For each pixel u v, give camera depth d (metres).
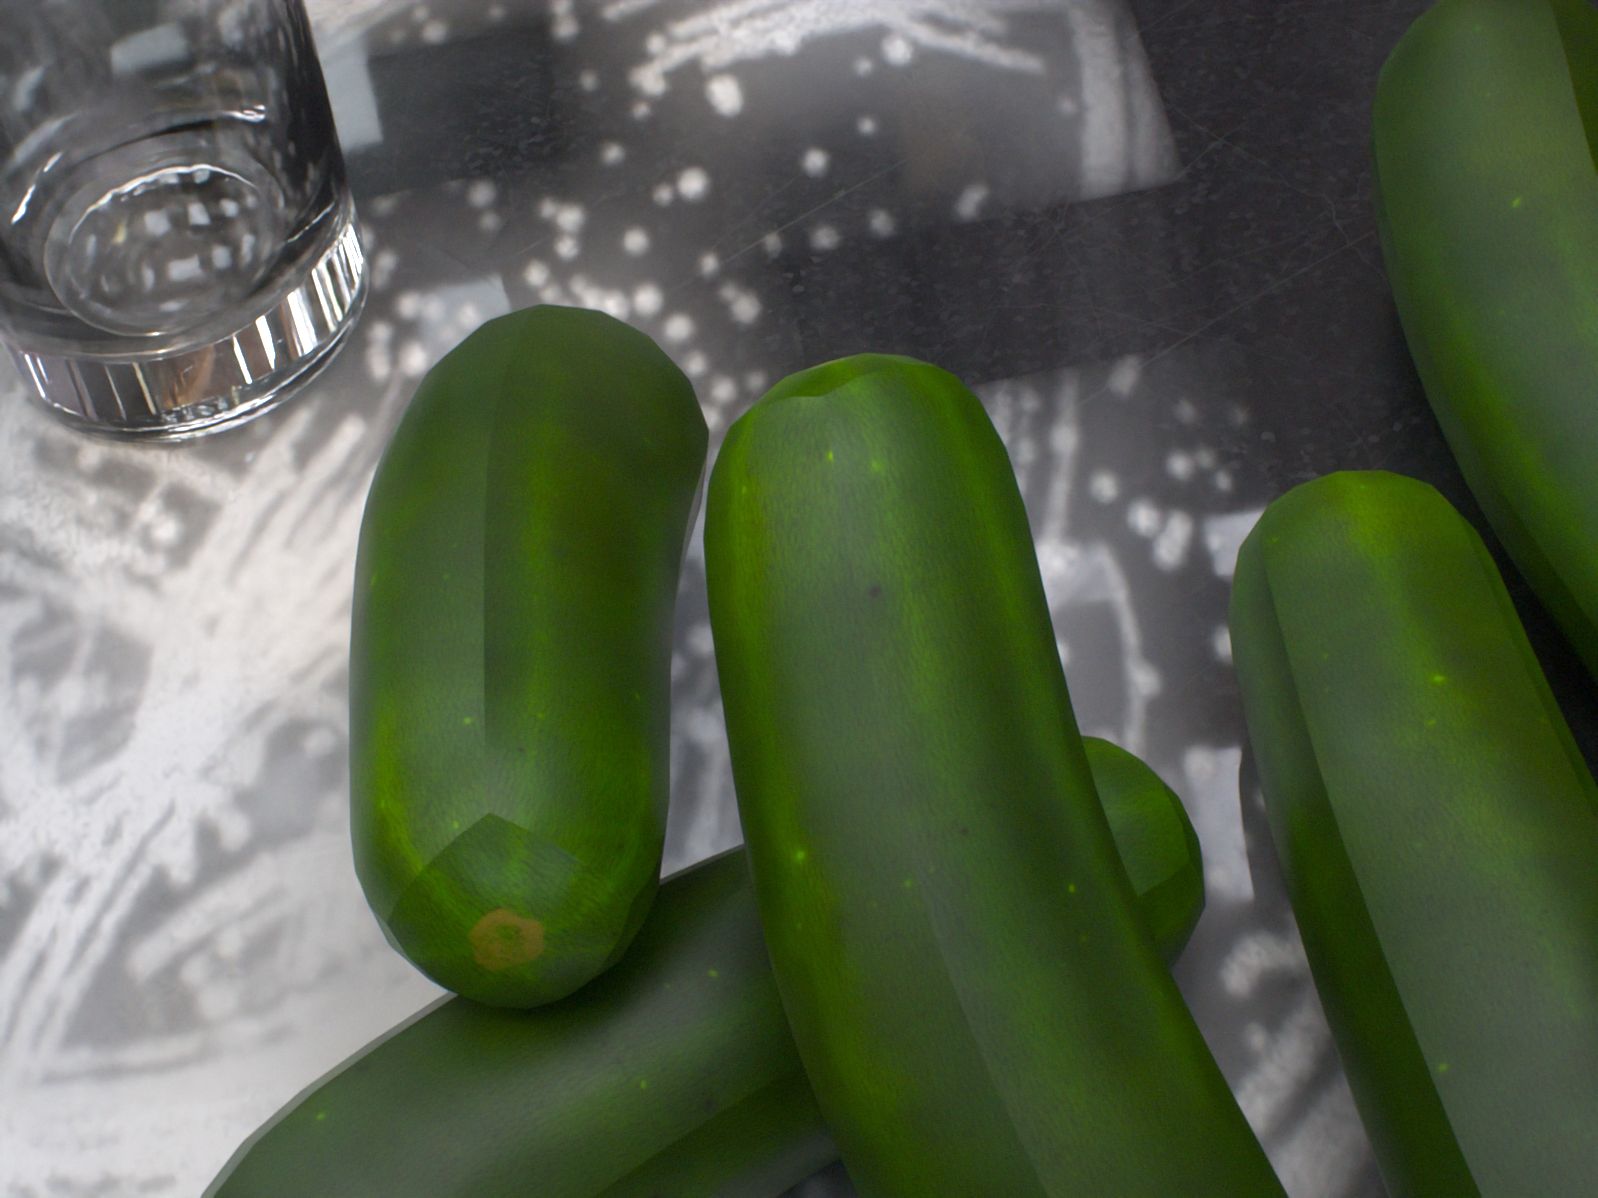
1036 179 0.610
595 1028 0.459
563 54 0.646
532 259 0.614
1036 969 0.426
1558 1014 0.437
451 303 0.610
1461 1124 0.436
